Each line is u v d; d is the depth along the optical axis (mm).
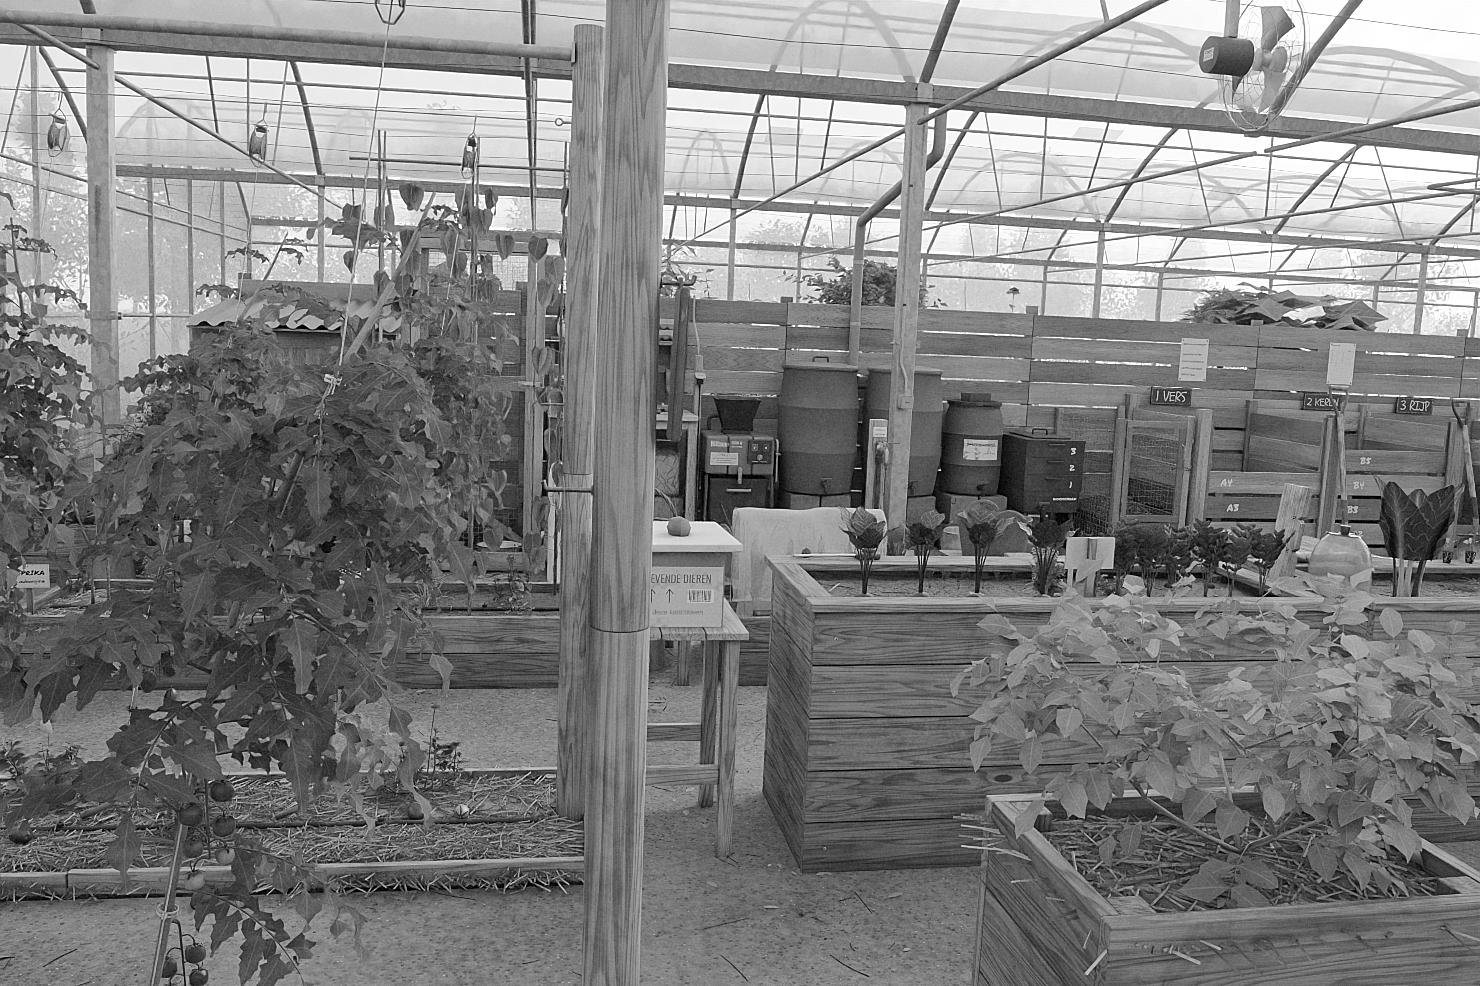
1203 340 8404
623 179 1475
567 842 3122
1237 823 1534
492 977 2546
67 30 5429
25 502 1518
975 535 3228
